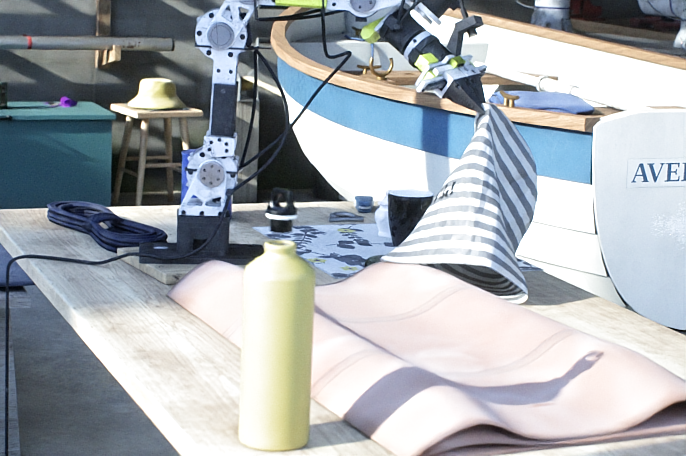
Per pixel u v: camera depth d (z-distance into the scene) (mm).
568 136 3718
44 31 7705
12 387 4067
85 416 4471
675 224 3764
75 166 7223
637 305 3770
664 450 1919
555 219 3807
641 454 1901
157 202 7761
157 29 7893
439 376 2000
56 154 7183
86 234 3032
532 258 3962
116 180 7652
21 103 7479
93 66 7817
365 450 1874
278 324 1825
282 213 1826
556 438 1926
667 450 1920
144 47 7645
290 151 8247
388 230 3110
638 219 3728
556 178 3767
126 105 7572
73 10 7734
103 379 4827
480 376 2147
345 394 2014
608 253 3717
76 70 7792
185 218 2737
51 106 7413
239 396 2061
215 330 2380
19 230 3043
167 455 4181
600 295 3822
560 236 3821
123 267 2769
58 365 4953
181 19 7925
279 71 5452
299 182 8294
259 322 1830
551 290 2732
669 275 3785
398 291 2545
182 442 1910
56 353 5084
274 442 1850
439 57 2680
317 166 5188
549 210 3819
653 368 2055
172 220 3203
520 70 6137
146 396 2062
